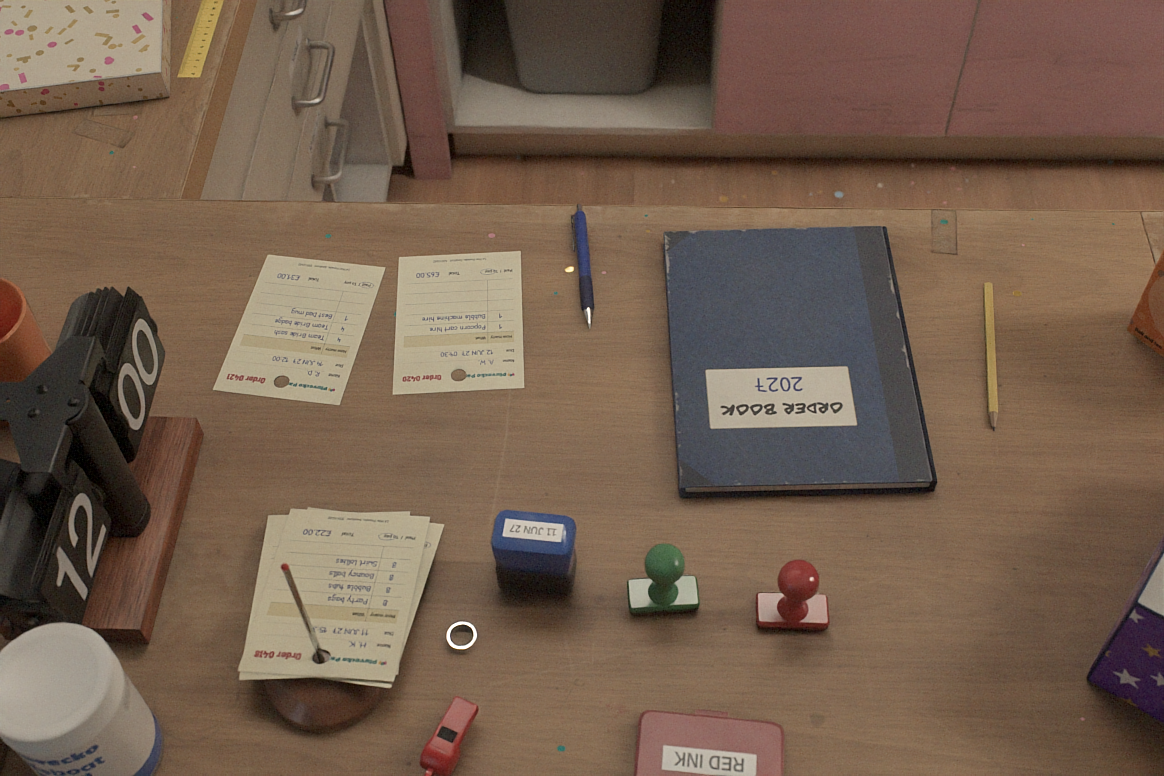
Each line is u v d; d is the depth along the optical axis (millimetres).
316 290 1142
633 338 1102
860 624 944
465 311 1124
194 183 1249
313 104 1650
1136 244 1149
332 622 929
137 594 947
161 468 1010
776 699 912
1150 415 1043
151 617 951
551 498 1012
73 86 1267
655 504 1007
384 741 902
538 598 962
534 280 1143
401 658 937
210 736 907
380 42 2191
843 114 2356
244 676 897
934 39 2220
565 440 1044
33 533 859
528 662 933
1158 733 891
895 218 1175
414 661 936
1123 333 1092
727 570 972
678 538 989
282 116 1607
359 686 905
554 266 1152
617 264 1151
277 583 955
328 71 1682
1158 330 1064
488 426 1054
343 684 903
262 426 1060
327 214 1196
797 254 1131
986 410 1050
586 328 1110
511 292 1135
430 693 921
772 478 999
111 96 1282
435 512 1008
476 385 1077
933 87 2300
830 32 2218
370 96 2259
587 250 1151
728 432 1025
